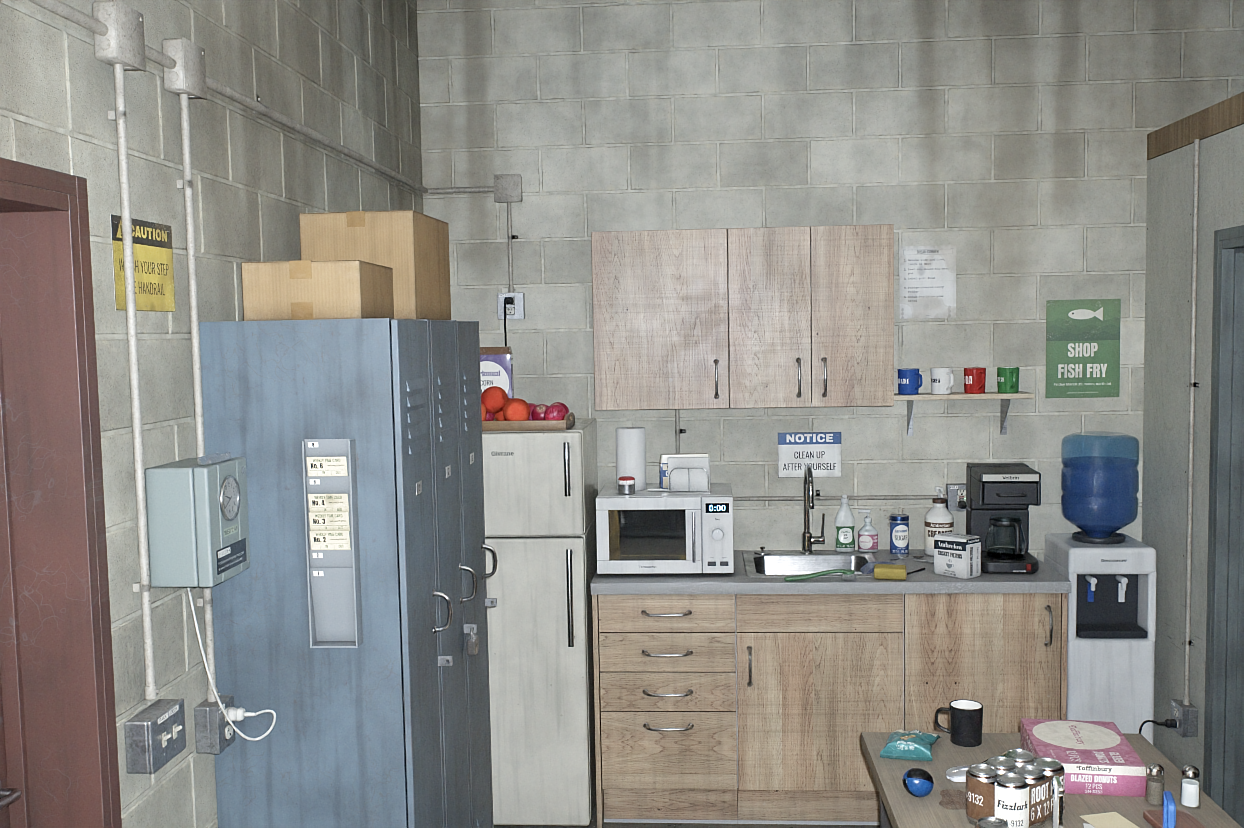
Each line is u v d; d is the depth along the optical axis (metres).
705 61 4.498
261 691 2.576
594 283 4.272
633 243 4.251
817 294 4.219
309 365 2.511
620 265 4.261
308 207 3.290
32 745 2.107
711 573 4.205
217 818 2.607
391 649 2.548
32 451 2.063
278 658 2.568
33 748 2.107
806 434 4.582
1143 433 4.485
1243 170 3.627
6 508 2.060
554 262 4.600
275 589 2.556
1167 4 4.364
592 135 4.551
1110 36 4.387
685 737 4.137
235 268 2.762
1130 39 4.383
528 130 4.567
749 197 4.527
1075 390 4.496
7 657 2.082
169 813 2.386
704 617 4.098
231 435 2.535
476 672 3.288
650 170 4.546
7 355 2.052
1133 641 4.193
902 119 4.463
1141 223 4.436
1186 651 4.045
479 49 4.555
